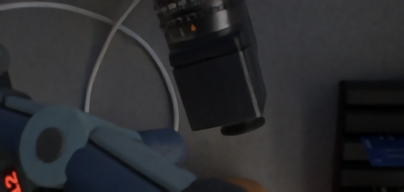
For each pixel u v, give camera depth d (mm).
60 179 67
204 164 375
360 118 306
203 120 211
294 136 347
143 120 374
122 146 65
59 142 68
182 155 114
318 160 350
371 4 299
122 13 338
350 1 302
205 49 197
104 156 65
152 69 355
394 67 310
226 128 252
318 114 336
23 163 71
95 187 64
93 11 349
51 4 340
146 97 365
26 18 365
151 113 369
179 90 209
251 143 358
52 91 384
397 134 308
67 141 68
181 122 366
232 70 198
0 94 79
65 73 375
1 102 78
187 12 195
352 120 308
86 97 374
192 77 203
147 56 352
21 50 377
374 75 316
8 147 75
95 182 64
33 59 377
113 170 63
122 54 357
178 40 203
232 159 367
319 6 308
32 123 72
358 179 323
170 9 197
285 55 326
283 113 343
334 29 311
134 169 63
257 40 327
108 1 343
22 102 76
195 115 212
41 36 368
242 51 196
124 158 64
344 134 325
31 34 369
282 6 314
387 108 308
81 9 348
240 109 205
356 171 321
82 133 67
